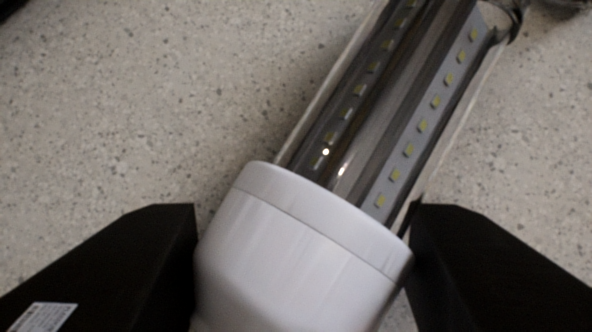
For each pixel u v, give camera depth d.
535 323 0.064
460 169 0.127
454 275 0.074
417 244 0.095
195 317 0.089
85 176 0.130
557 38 0.133
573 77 0.131
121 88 0.135
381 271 0.082
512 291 0.071
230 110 0.132
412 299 0.100
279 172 0.085
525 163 0.127
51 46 0.138
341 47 0.135
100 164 0.131
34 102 0.135
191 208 0.097
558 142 0.128
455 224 0.091
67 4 0.140
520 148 0.128
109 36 0.138
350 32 0.136
